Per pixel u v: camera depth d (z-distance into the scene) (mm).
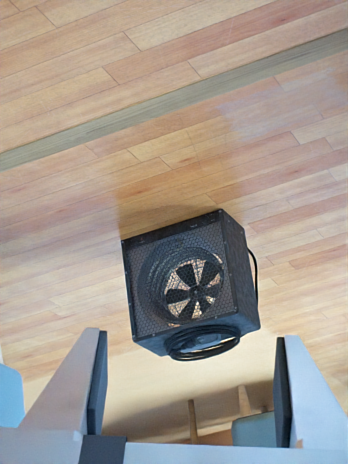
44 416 242
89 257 3069
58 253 3017
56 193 2703
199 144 2583
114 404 4352
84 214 2827
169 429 4800
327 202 2962
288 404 254
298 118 2538
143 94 2356
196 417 4687
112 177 2669
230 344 2924
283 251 3219
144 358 3905
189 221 2918
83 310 3417
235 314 2771
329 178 2835
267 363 4152
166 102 2391
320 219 3054
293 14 2170
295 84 2404
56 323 3484
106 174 2652
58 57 2191
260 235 3095
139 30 2147
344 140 2663
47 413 243
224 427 4894
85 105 2363
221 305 2805
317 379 259
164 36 2177
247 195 2858
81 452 206
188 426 4799
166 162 2639
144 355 3875
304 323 3806
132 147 2552
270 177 2784
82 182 2672
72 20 2089
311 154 2704
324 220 3063
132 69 2265
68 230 2897
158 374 4090
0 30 2086
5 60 2175
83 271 3149
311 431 240
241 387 4345
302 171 2779
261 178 2782
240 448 211
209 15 2135
